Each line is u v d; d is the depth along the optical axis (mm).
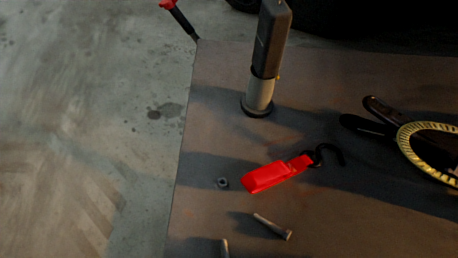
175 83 1891
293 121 760
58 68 2152
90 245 1500
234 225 666
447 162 659
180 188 734
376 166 673
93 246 1495
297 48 869
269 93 738
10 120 1998
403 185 650
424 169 625
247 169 724
